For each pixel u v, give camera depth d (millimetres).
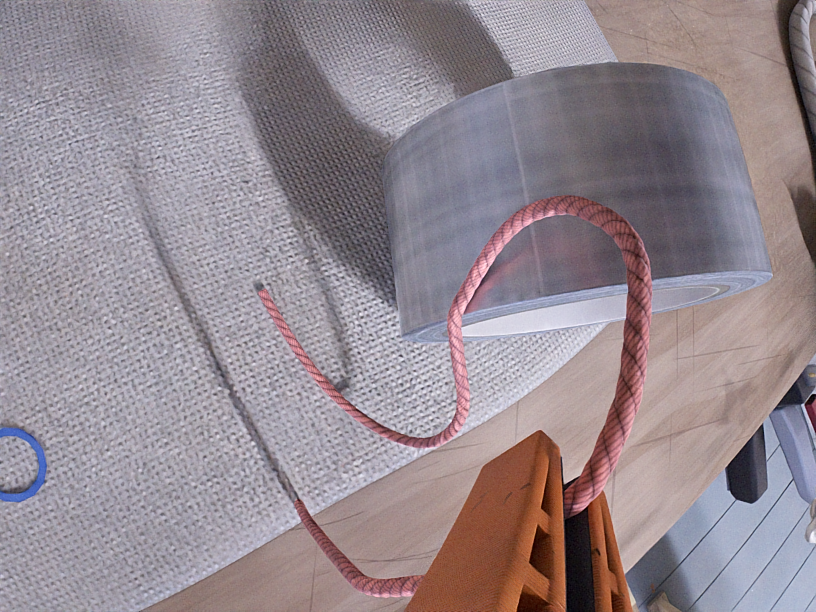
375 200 202
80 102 171
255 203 187
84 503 149
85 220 166
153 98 181
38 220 160
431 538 185
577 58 256
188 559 156
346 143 203
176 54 187
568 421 213
